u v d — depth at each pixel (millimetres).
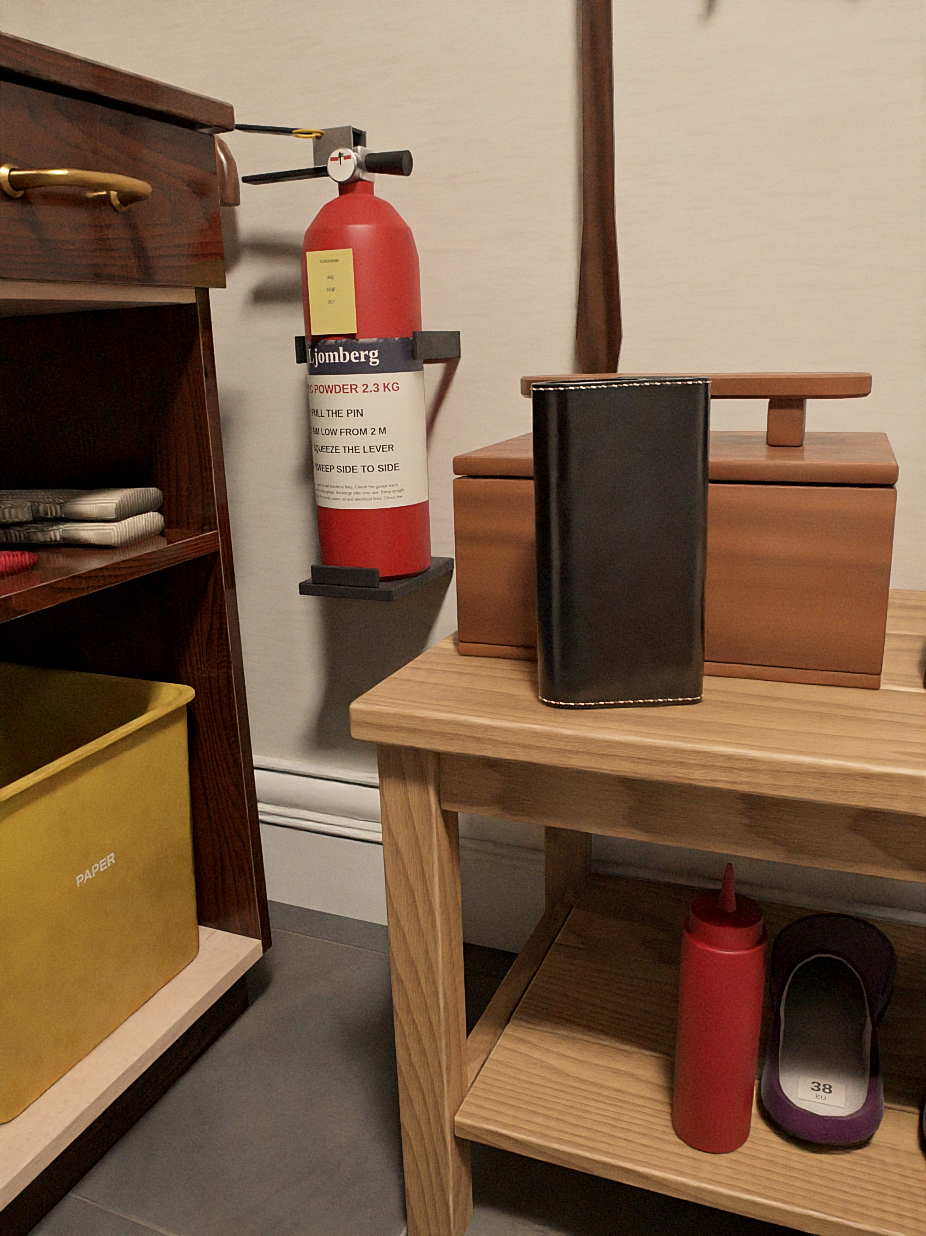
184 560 833
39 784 737
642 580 572
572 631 581
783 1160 655
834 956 767
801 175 814
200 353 831
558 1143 679
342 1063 949
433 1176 723
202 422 848
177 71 1005
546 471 559
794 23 784
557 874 1007
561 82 866
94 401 887
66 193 652
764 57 800
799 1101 686
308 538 1095
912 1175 636
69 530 810
